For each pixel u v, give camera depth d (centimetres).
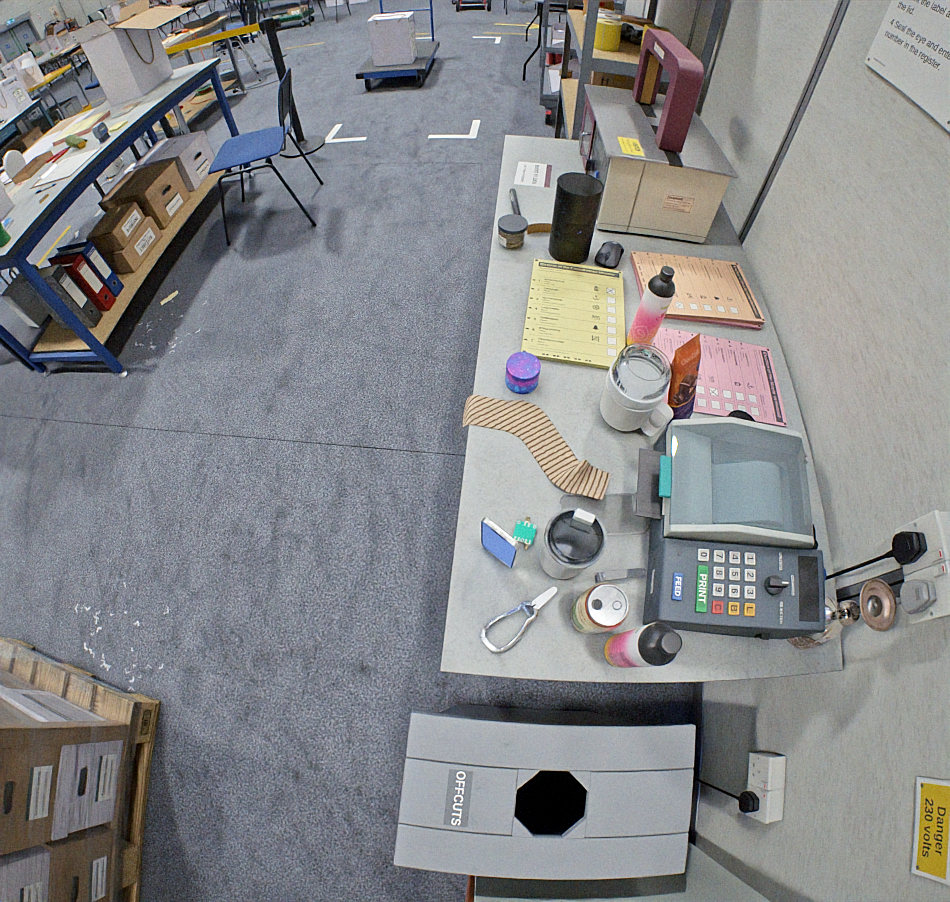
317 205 231.3
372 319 187.2
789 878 54.1
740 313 92.3
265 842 98.9
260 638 128.7
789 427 80.9
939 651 41.5
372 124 281.8
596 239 106.4
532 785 106.6
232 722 116.0
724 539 61.0
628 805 60.2
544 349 88.2
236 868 93.8
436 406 166.4
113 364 170.2
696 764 105.4
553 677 62.2
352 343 181.3
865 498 63.5
